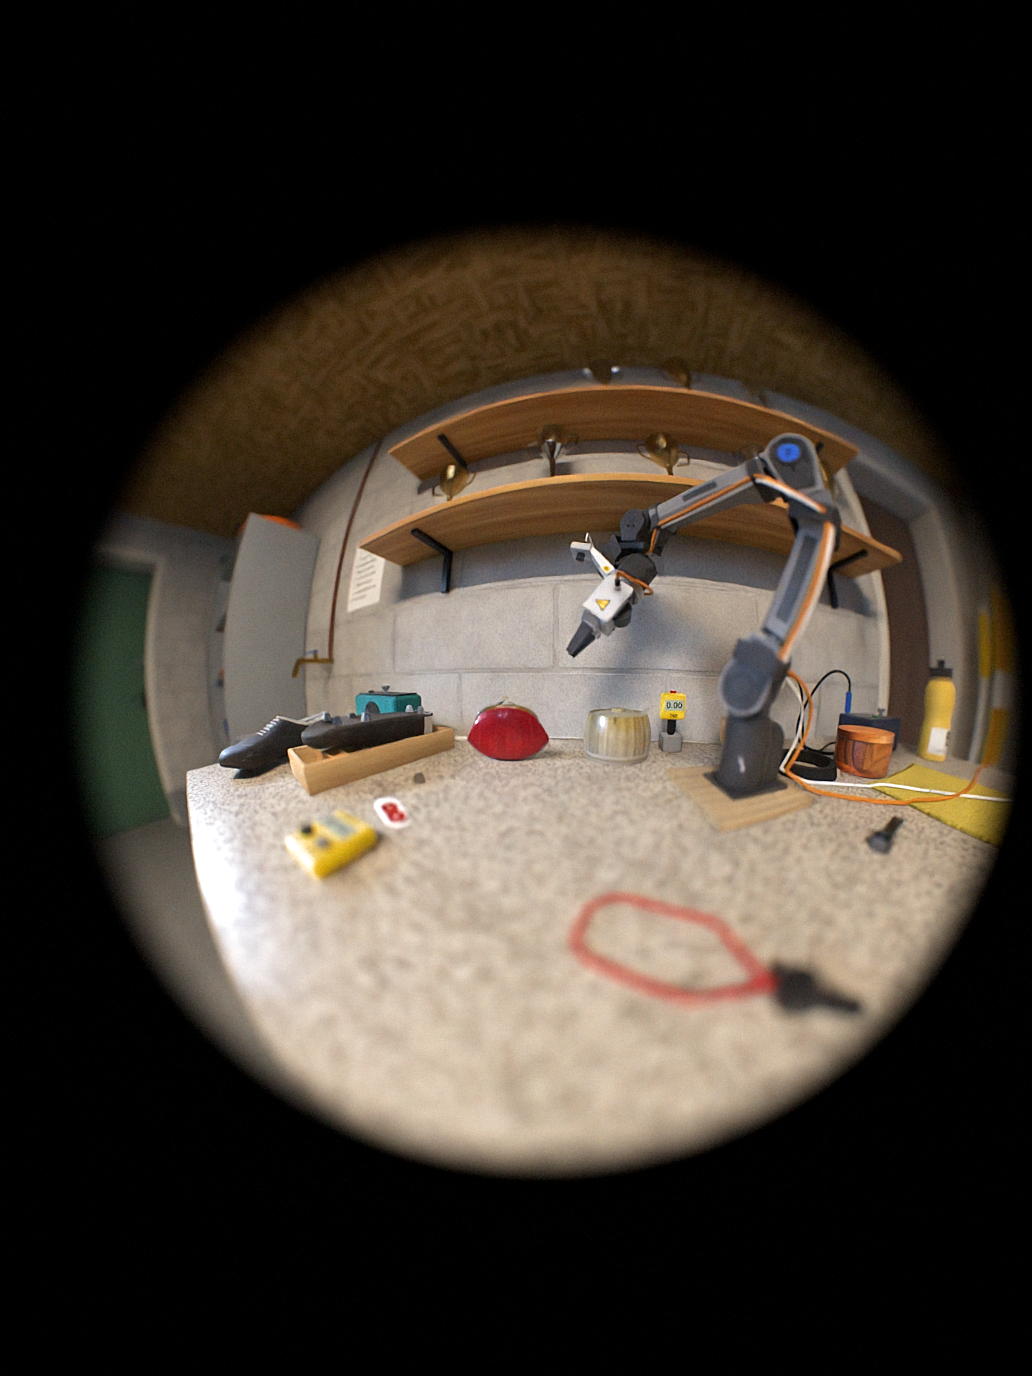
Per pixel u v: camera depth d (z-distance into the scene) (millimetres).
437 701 670
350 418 460
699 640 503
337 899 93
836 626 376
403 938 83
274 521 509
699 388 337
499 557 592
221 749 700
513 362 394
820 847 105
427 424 606
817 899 64
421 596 657
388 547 518
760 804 189
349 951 61
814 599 127
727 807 201
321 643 808
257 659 590
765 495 159
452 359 334
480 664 630
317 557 807
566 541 550
